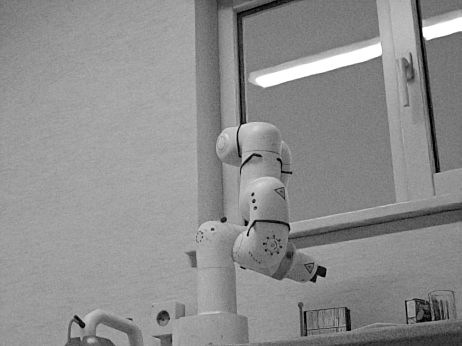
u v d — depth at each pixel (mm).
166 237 2364
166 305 2248
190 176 2378
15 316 2574
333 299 2057
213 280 1861
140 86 2564
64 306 2485
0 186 2760
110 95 2618
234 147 1878
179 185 2389
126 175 2498
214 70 2567
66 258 2531
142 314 2335
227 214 2430
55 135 2694
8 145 2793
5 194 2738
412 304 1654
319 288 2084
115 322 2013
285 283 2136
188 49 2507
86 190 2563
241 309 2180
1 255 2674
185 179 2384
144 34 2614
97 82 2662
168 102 2491
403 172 2187
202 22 2561
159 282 2335
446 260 1940
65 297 2493
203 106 2468
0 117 2850
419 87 2204
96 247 2483
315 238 2127
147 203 2430
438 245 1959
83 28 2760
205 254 1886
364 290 2023
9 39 2935
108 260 2447
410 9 2279
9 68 2894
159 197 2414
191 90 2459
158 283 2336
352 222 2055
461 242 1933
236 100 2531
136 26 2640
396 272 1994
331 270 2081
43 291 2543
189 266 2298
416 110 2191
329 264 2088
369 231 2057
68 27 2798
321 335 1578
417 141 2166
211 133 2477
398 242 2011
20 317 2562
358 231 2072
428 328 1476
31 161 2718
